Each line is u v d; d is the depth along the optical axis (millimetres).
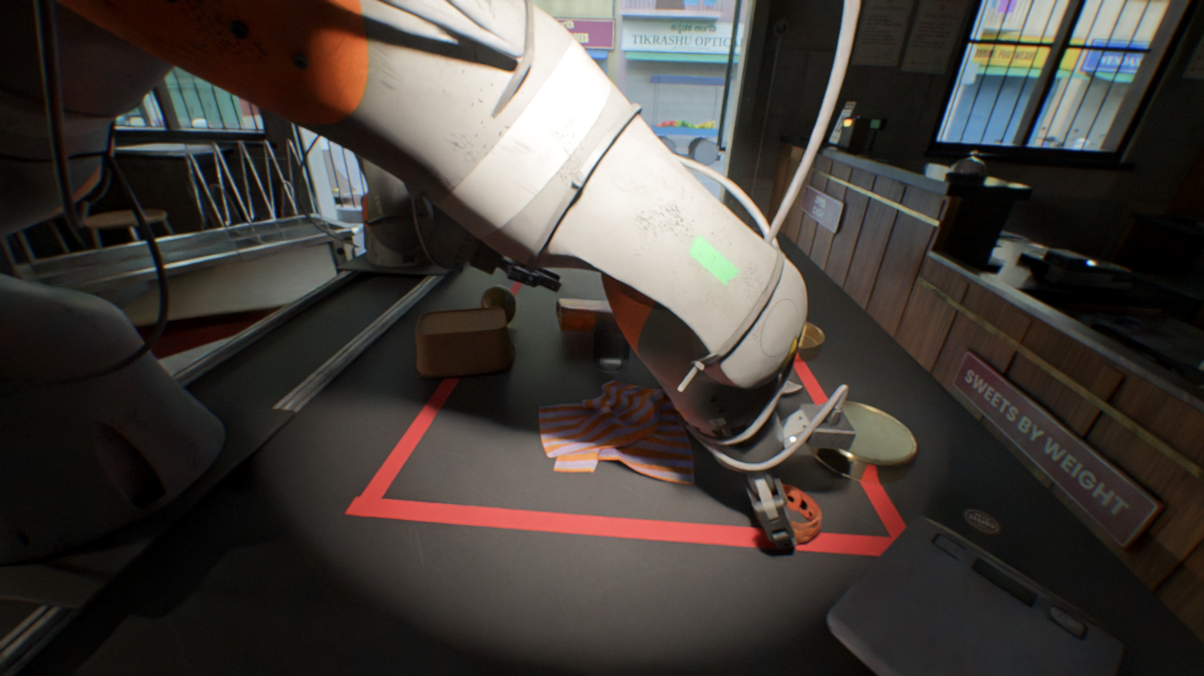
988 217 1045
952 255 1092
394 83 205
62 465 419
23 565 413
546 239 269
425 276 1179
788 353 335
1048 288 1123
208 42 176
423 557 469
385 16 189
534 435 644
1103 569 477
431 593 435
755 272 295
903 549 477
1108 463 641
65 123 283
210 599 420
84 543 433
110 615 403
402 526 502
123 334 467
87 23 246
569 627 412
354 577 446
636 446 618
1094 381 675
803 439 432
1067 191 2338
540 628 410
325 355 816
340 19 182
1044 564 482
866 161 1412
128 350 468
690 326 297
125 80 280
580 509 531
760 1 2040
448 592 437
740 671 383
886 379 806
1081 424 691
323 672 371
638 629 412
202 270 1589
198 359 752
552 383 762
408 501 532
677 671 382
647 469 588
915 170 1207
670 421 680
